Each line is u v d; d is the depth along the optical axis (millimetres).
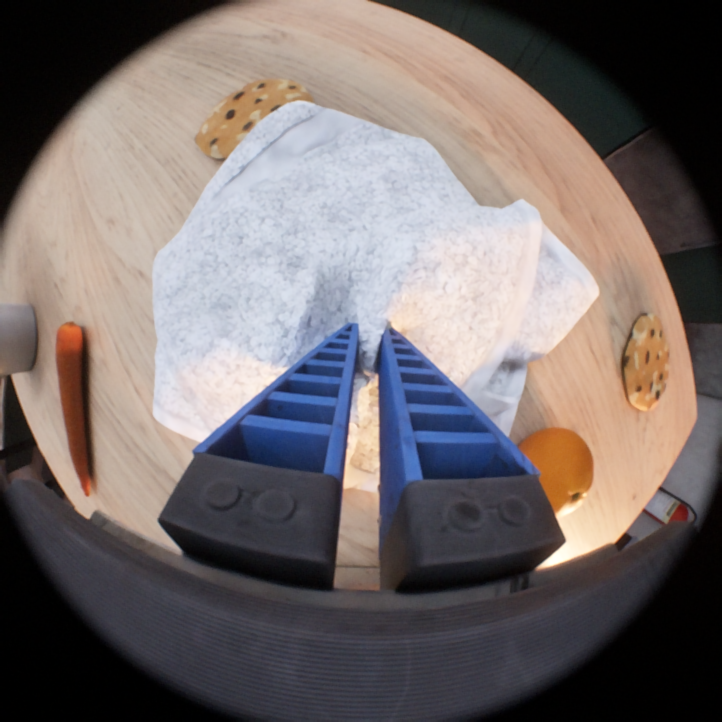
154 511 160
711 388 615
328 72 123
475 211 88
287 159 114
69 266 140
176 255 95
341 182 100
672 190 394
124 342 146
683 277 609
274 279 104
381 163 101
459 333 97
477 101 124
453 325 95
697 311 592
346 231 101
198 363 81
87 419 153
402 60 121
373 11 109
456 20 496
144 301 143
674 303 135
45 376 151
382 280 89
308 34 115
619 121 422
